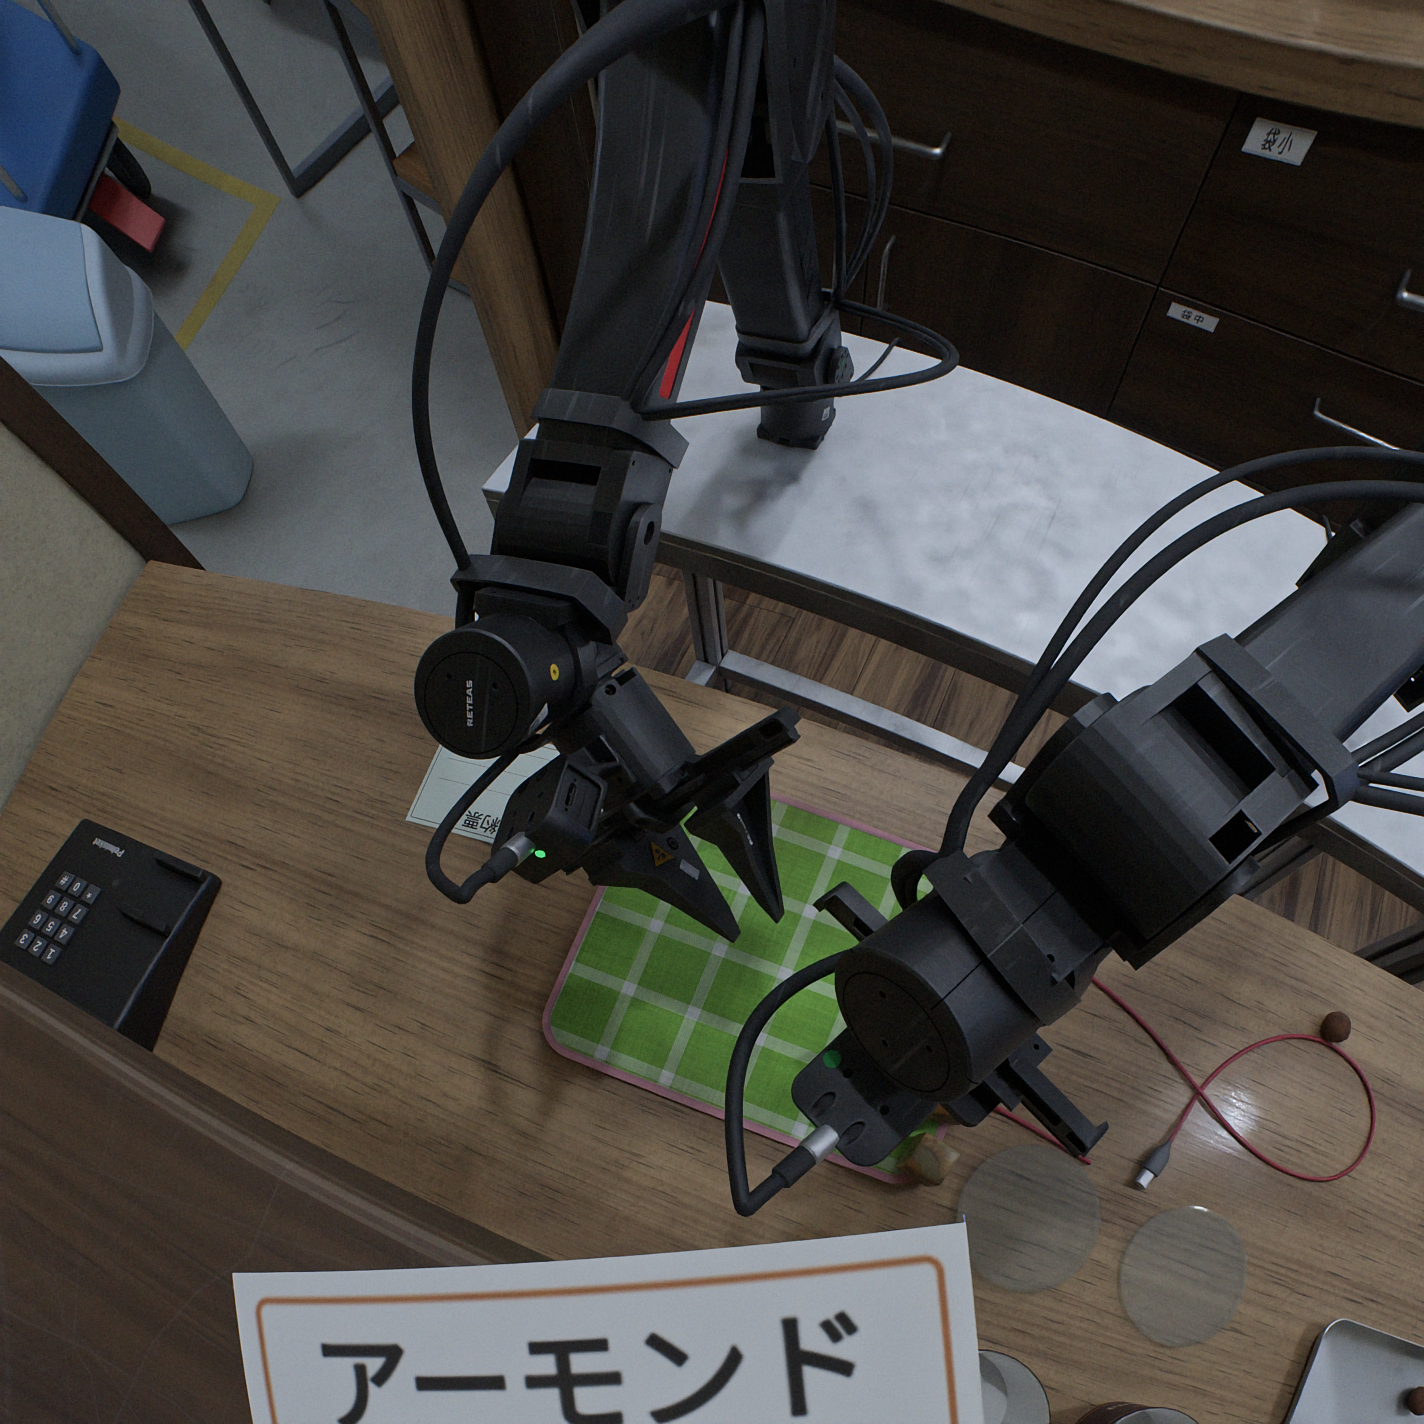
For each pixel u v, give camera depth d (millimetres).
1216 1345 594
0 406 548
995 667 675
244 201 1828
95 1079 107
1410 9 738
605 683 441
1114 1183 611
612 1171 612
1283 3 743
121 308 1268
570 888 640
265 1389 100
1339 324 904
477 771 653
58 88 1637
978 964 295
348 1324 102
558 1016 622
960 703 1575
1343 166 791
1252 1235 605
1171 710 267
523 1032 625
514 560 388
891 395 690
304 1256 104
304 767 656
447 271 259
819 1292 103
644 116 279
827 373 581
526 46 913
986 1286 601
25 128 1621
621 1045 620
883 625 685
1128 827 265
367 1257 104
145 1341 102
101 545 654
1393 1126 616
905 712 1571
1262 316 930
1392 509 311
